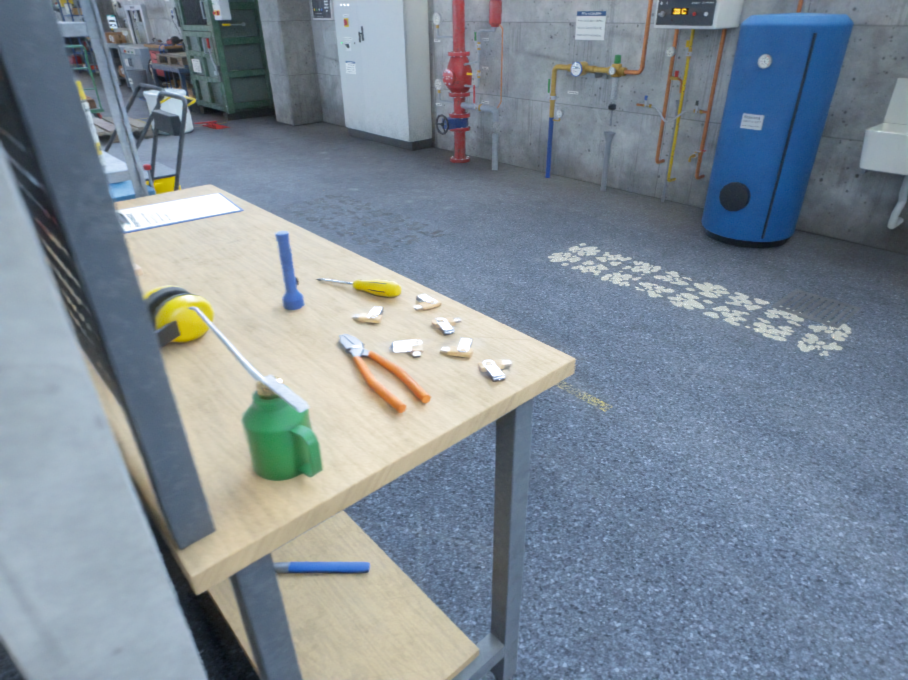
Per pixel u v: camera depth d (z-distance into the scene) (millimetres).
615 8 4446
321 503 678
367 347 984
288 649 795
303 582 1395
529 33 5099
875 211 3645
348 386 884
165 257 1357
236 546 624
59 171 428
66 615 484
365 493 722
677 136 4425
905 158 3177
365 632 1281
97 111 7907
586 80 4839
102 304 480
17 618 457
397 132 6439
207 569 602
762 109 3361
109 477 465
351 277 1240
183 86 8942
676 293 3182
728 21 3745
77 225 448
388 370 914
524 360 941
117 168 1833
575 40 4790
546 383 912
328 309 1110
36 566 452
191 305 980
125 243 475
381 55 6194
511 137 5657
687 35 4122
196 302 987
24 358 395
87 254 460
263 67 8376
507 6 5174
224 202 1722
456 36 5356
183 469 586
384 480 737
